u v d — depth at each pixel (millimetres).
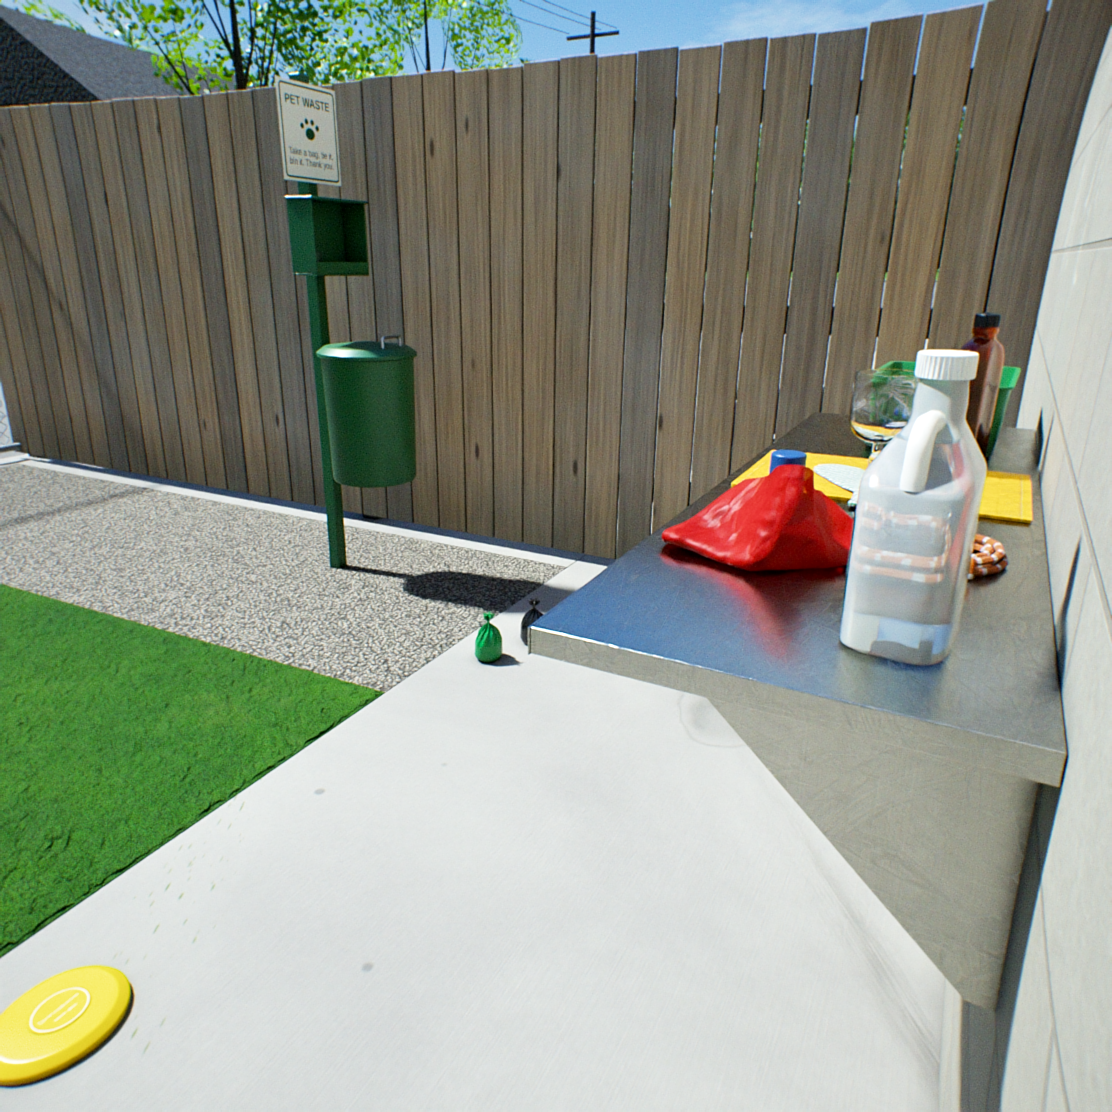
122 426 4637
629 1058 1343
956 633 697
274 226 3777
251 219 3827
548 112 3055
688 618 719
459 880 1711
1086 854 433
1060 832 518
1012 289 2542
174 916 1622
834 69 2605
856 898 1679
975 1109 802
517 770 2070
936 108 2512
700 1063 1336
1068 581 679
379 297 3616
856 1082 1314
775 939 1576
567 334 3250
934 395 1309
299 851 1794
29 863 1761
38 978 1496
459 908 1640
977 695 599
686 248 2953
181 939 1569
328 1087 1296
